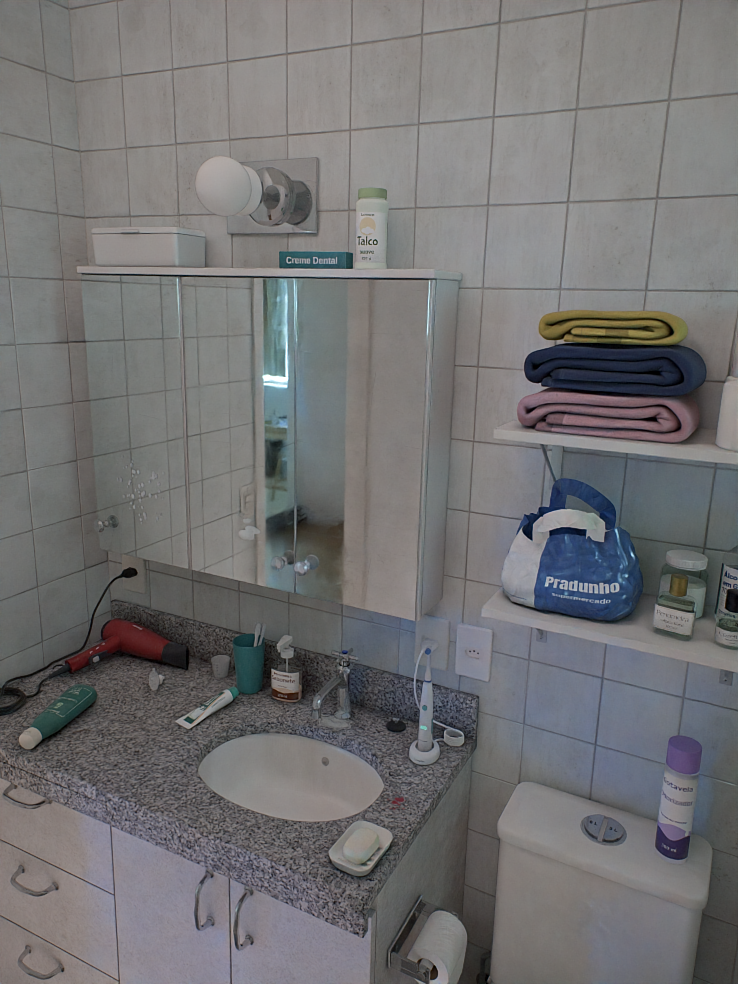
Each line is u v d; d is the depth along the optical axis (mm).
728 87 1241
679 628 1260
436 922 1441
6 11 1676
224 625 1999
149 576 2092
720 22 1229
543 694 1615
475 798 1750
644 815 1568
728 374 1328
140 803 1457
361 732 1710
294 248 1668
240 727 1728
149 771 1554
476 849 1778
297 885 1299
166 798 1473
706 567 1409
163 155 1776
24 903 1790
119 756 1602
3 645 1881
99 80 1815
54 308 1879
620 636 1274
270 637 1934
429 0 1428
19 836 1745
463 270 1503
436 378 1472
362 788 1672
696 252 1310
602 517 1433
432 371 1451
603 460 1455
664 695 1496
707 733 1473
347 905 1255
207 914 1500
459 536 1629
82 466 2023
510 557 1401
